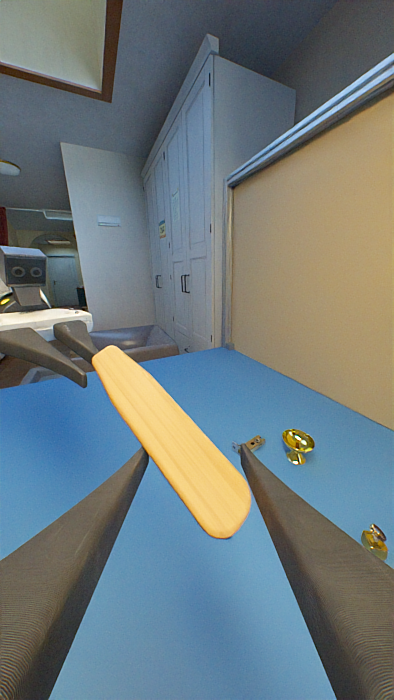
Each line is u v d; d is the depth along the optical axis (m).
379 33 0.939
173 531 0.373
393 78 0.480
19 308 0.281
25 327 0.251
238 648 0.255
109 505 0.085
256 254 0.970
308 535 0.071
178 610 0.285
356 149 0.574
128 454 0.536
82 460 0.523
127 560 0.337
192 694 0.228
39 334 0.266
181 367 1.025
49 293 8.814
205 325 1.533
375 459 0.502
